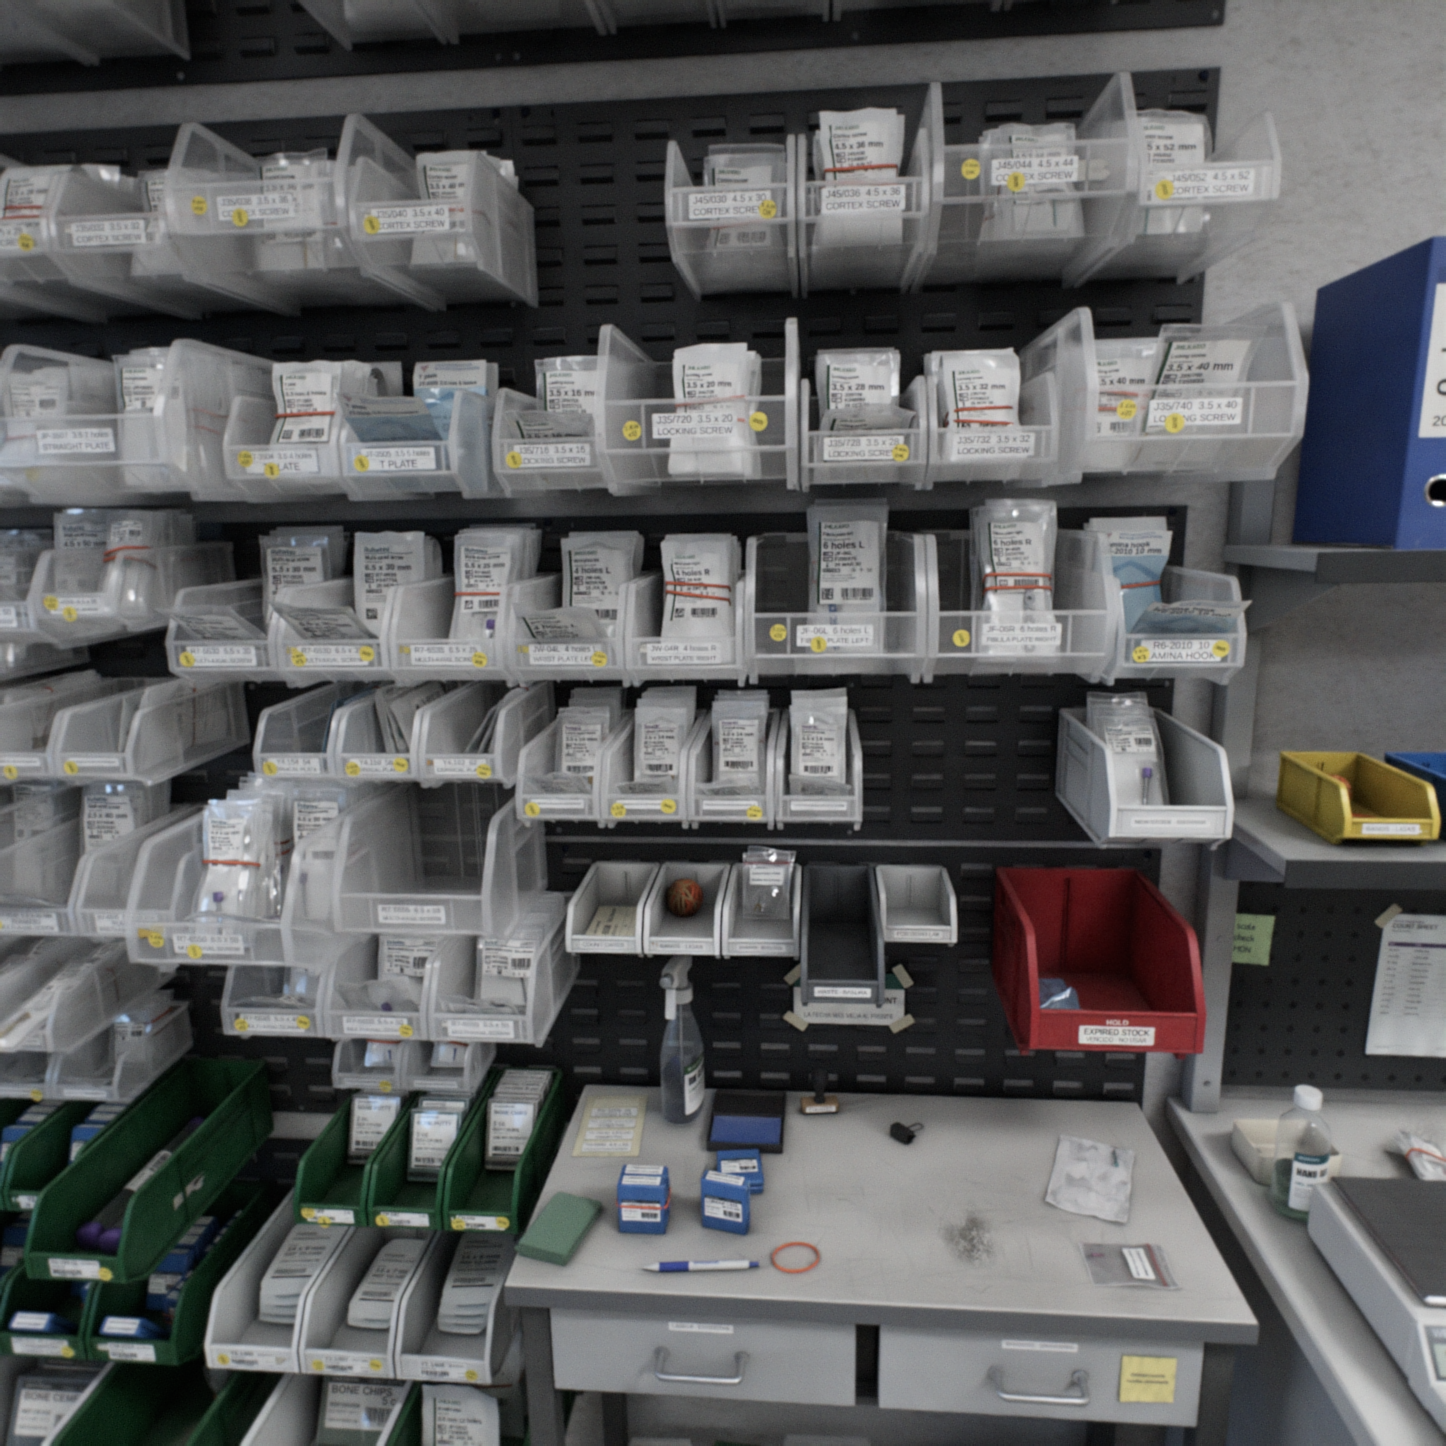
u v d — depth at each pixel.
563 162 1.324
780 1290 1.153
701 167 1.303
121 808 1.465
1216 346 0.948
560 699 1.477
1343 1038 1.464
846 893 1.487
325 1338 1.484
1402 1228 1.099
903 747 1.448
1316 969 1.446
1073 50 1.251
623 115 1.306
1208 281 1.292
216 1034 1.635
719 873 1.497
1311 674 1.383
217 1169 1.511
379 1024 1.303
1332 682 1.382
